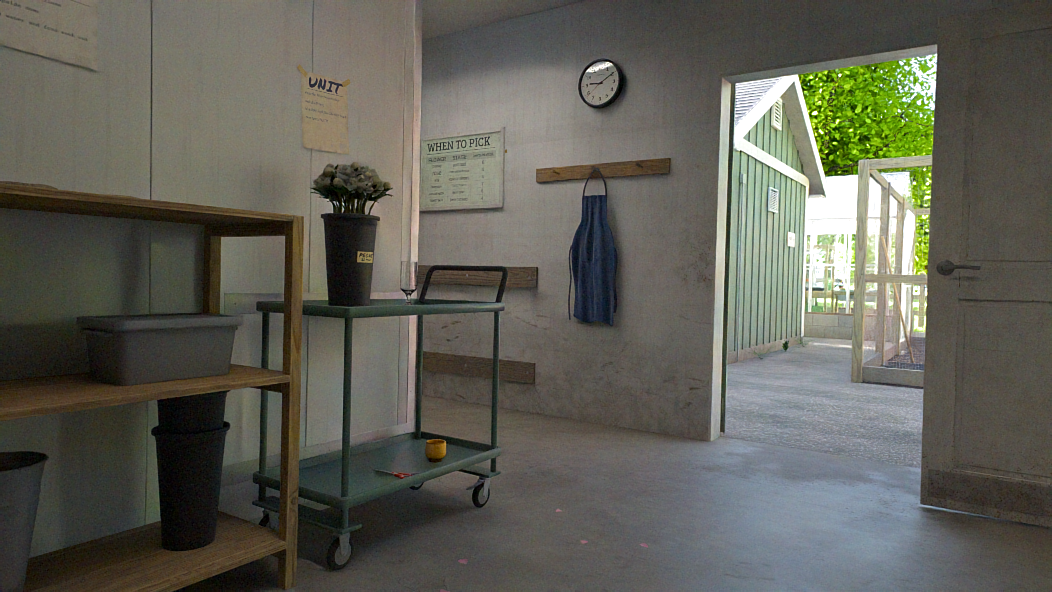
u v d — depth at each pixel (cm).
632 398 419.1
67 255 188.9
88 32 191.4
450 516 259.2
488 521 254.9
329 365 264.4
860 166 642.7
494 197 477.2
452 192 497.6
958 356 279.7
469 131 488.4
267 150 239.0
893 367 648.8
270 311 224.7
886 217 774.0
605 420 429.6
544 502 277.8
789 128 947.9
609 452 360.4
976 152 276.0
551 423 428.2
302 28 249.7
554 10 450.3
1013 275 269.3
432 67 510.7
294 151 248.2
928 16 331.6
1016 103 269.3
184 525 188.1
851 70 2460.4
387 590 197.9
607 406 428.8
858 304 643.7
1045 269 264.1
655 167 408.3
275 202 242.3
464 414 449.4
